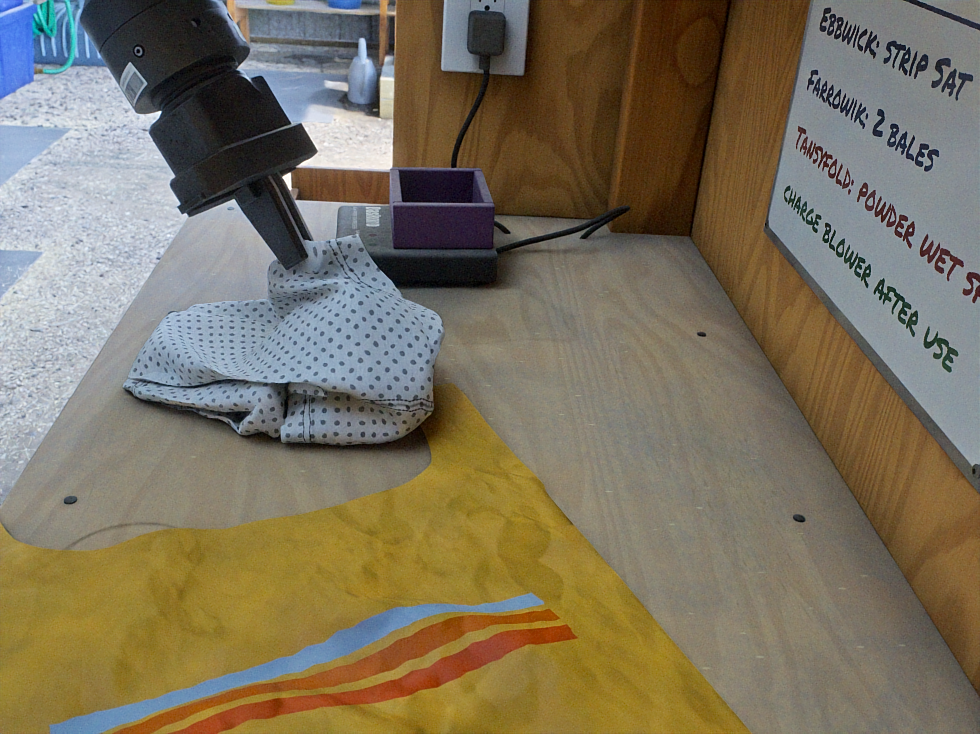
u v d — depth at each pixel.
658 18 0.949
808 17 0.735
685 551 0.579
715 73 0.977
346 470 0.628
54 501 0.577
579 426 0.696
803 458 0.679
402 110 1.016
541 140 1.039
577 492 0.624
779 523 0.610
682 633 0.517
